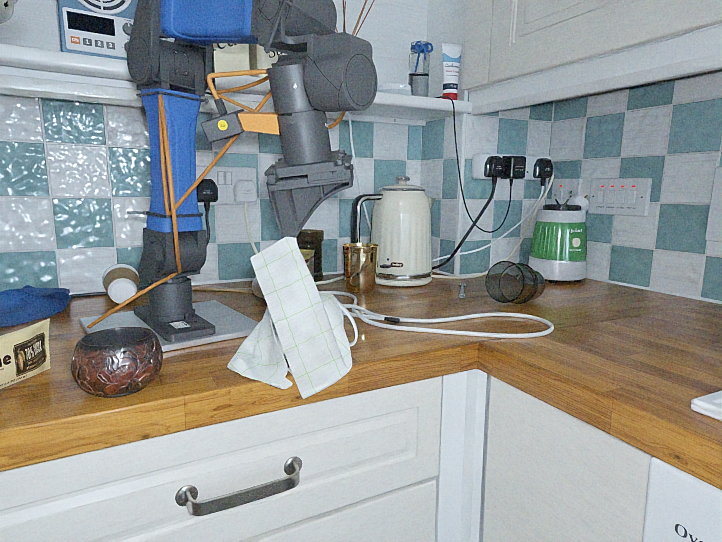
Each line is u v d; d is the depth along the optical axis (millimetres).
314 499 650
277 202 594
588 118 1225
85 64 795
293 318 600
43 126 943
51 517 506
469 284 1152
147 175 1035
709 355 684
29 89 797
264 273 604
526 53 986
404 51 1278
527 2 977
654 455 498
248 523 610
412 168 1337
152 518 554
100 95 842
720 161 980
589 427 585
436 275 1231
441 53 1252
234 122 545
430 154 1309
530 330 787
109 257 1025
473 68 1123
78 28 827
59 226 977
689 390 564
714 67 731
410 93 1142
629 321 850
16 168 932
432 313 883
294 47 523
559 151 1306
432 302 967
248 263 1164
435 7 1262
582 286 1145
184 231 748
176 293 743
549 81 970
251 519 612
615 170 1171
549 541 654
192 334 697
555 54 926
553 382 601
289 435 618
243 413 563
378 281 1121
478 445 747
